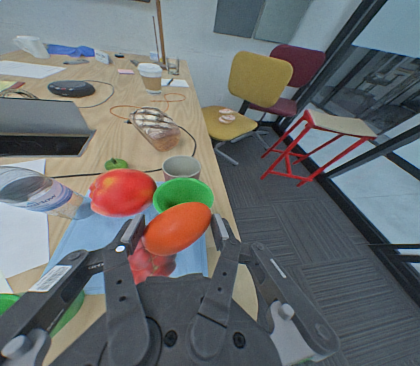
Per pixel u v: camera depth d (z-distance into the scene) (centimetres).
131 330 5.1
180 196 27.0
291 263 86.9
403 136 83.9
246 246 10.9
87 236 23.8
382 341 68.7
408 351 67.5
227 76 134.5
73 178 31.0
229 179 126.3
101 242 23.5
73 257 8.2
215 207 30.5
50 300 6.4
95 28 97.1
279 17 100.6
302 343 6.1
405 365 64.4
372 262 93.1
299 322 6.4
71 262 8.0
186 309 6.4
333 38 116.7
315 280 82.4
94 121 45.8
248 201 113.2
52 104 34.9
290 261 87.5
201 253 24.2
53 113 36.5
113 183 19.9
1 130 38.0
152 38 104.8
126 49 108.8
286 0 93.6
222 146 157.4
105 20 94.3
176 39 106.7
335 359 63.1
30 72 64.8
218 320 5.6
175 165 29.2
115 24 96.4
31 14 88.7
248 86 97.2
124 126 46.0
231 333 5.8
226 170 133.3
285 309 6.7
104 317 5.9
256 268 10.4
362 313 74.9
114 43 105.0
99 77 70.9
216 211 29.9
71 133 41.2
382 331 71.2
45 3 85.5
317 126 85.7
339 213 116.1
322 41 117.7
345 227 108.1
